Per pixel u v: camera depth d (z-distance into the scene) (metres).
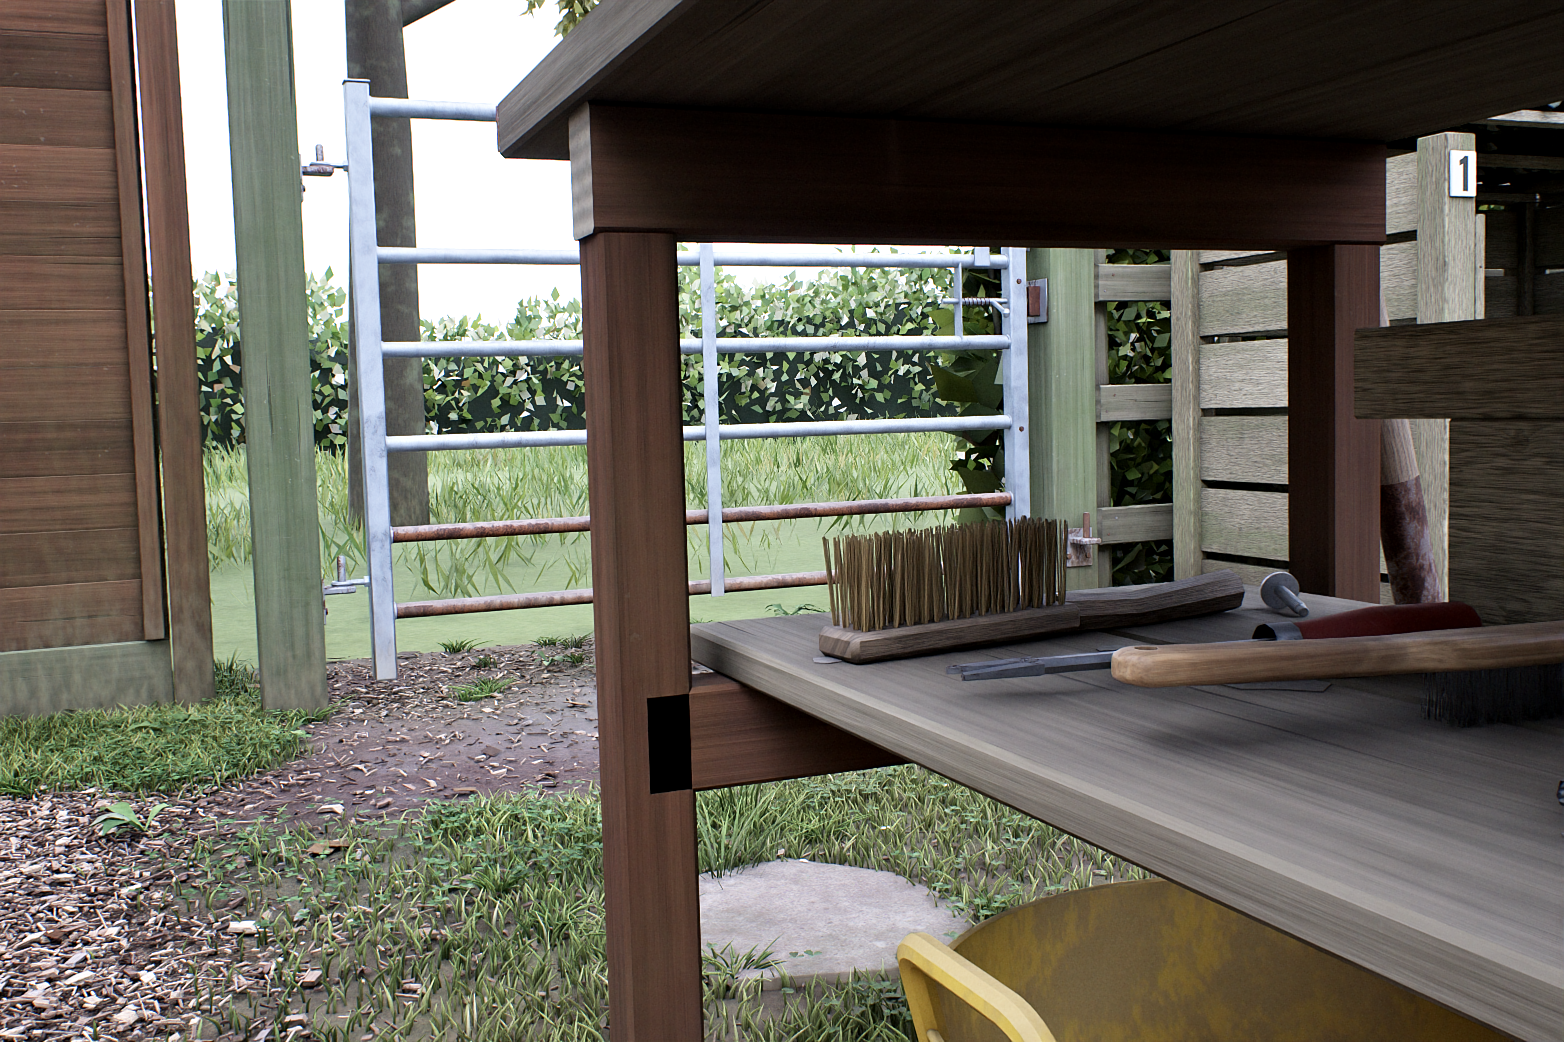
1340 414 0.993
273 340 2.813
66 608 2.871
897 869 1.844
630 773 0.818
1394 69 0.774
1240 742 0.570
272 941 1.670
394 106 2.910
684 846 0.833
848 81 0.763
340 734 2.735
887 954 1.533
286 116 2.798
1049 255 3.451
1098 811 0.507
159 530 2.923
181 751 2.489
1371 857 0.426
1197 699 0.652
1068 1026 0.878
